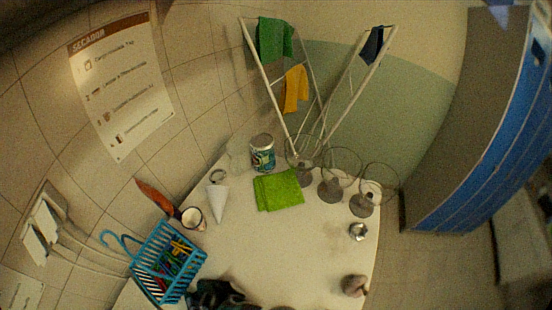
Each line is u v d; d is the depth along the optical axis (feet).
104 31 0.326
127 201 0.820
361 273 0.726
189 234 1.033
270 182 1.419
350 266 0.792
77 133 0.374
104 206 0.593
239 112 2.175
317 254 0.911
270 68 2.691
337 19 2.113
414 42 1.596
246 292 0.709
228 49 1.567
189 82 1.243
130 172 0.853
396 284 1.787
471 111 1.012
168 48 0.901
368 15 1.775
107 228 0.580
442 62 1.406
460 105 1.358
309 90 3.389
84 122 0.420
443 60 1.363
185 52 1.074
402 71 2.113
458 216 1.442
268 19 1.501
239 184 1.443
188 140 1.425
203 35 1.169
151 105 0.939
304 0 2.080
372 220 1.044
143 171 0.977
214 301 0.536
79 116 0.372
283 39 2.135
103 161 0.608
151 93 0.907
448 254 1.527
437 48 1.318
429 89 1.939
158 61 0.869
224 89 1.741
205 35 1.191
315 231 1.056
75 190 0.345
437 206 1.733
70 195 0.292
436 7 0.743
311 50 2.767
